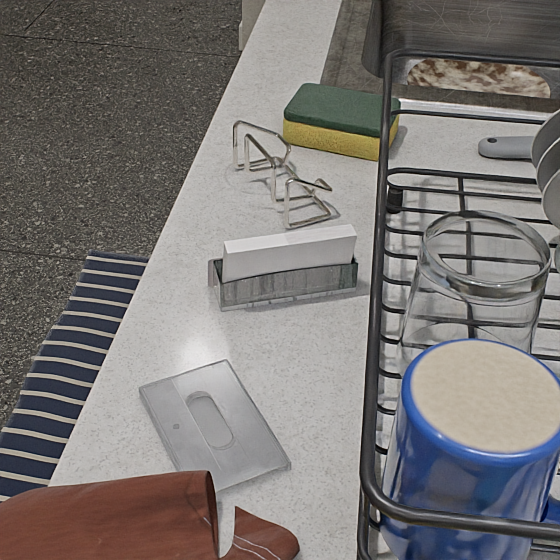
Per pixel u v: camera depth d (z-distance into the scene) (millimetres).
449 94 848
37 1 3319
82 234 2167
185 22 3203
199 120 2634
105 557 433
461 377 385
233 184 717
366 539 389
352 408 527
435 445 360
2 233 2161
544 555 451
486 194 674
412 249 654
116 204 2273
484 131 798
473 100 837
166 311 592
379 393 538
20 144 2496
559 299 579
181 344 567
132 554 436
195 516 447
